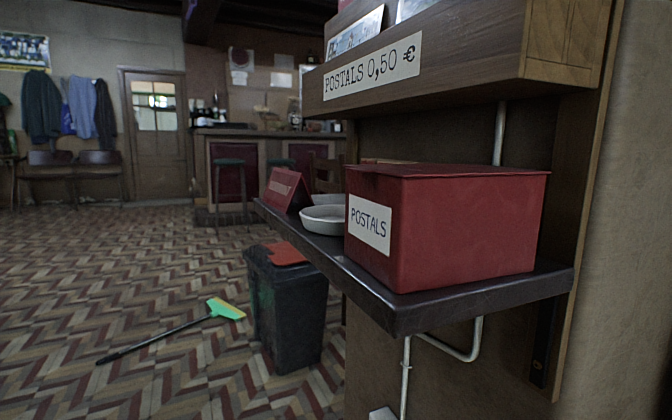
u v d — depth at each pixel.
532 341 0.282
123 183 4.861
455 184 0.195
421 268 0.197
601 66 0.224
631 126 0.233
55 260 2.592
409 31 0.278
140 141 5.051
